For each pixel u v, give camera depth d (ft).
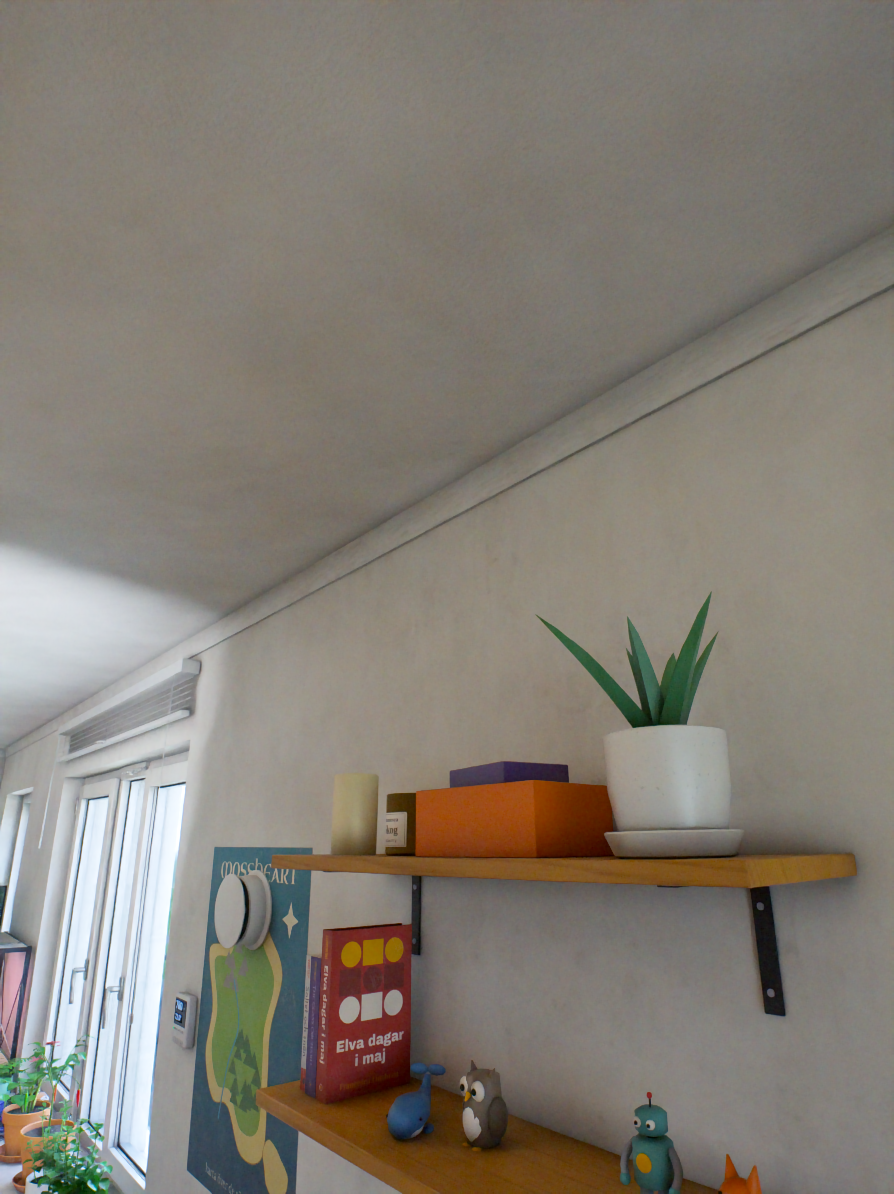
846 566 2.315
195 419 3.466
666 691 2.476
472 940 3.248
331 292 2.674
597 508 3.250
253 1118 4.352
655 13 1.742
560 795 2.513
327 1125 2.729
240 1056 4.643
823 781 2.220
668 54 1.840
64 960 9.514
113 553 5.041
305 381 3.192
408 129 2.049
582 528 3.296
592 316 2.805
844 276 2.492
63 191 2.222
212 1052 4.960
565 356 3.038
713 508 2.767
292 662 5.317
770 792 2.344
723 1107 2.215
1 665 8.166
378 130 2.051
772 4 1.714
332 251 2.485
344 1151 2.573
